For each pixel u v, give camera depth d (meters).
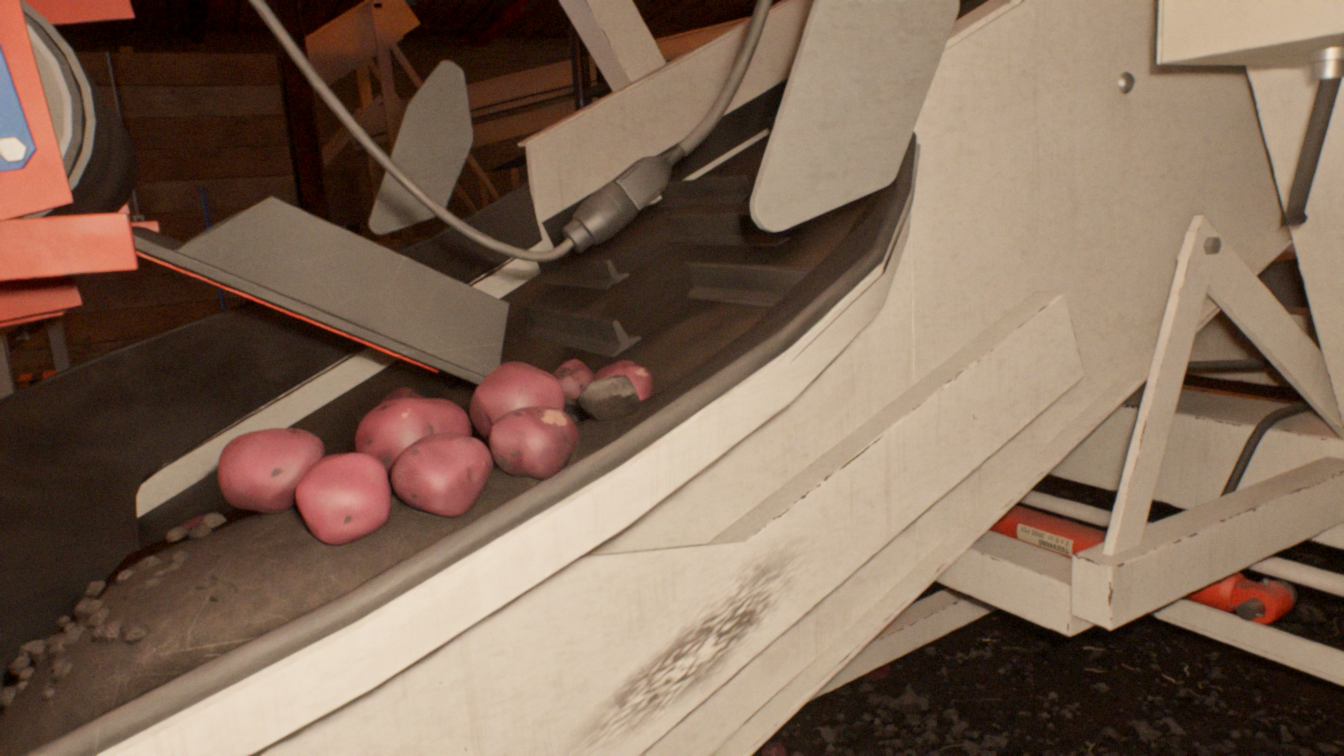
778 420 0.898
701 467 0.585
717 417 0.586
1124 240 1.140
